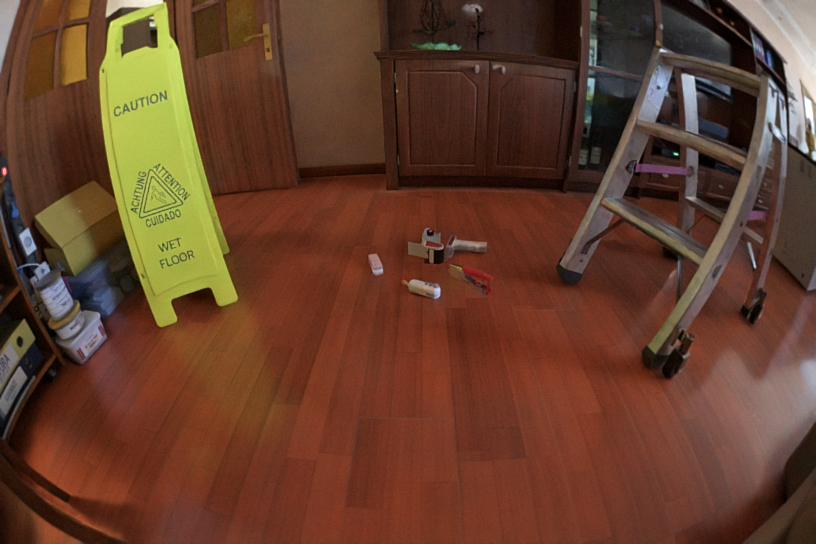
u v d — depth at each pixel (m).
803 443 0.216
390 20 1.580
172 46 0.696
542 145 1.619
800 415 0.368
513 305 0.910
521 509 0.451
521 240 1.252
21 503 0.236
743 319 0.758
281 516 0.452
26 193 0.669
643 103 0.689
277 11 1.411
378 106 1.907
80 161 0.957
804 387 0.431
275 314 0.914
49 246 0.783
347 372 0.729
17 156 0.566
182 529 0.401
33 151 0.658
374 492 0.495
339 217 1.510
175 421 0.596
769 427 0.415
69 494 0.370
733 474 0.376
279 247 1.277
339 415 0.631
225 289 0.942
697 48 1.261
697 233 1.329
